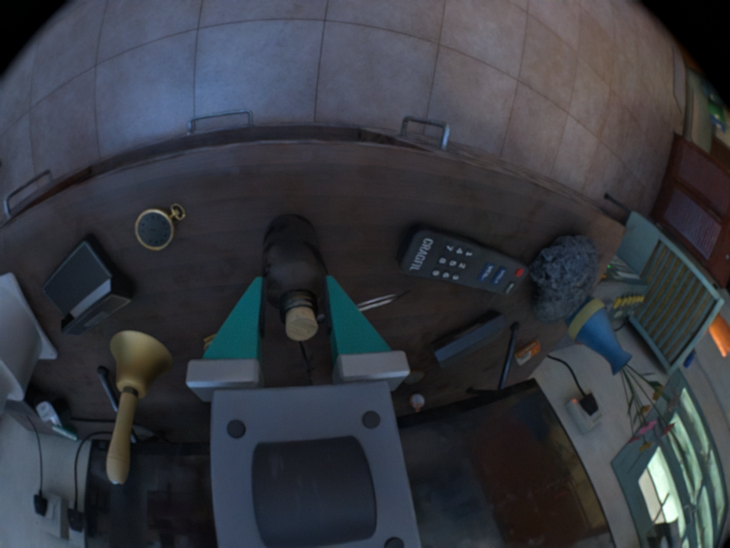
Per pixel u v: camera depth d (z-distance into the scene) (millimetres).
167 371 255
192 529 196
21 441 242
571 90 485
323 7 307
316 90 480
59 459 282
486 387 520
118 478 136
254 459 62
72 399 246
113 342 205
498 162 313
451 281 247
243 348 105
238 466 69
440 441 314
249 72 403
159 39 239
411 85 505
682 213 703
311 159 157
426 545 217
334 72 453
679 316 552
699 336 427
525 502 248
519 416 346
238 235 182
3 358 88
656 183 825
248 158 145
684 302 519
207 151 133
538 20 288
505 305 328
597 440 477
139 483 213
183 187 143
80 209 116
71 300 149
